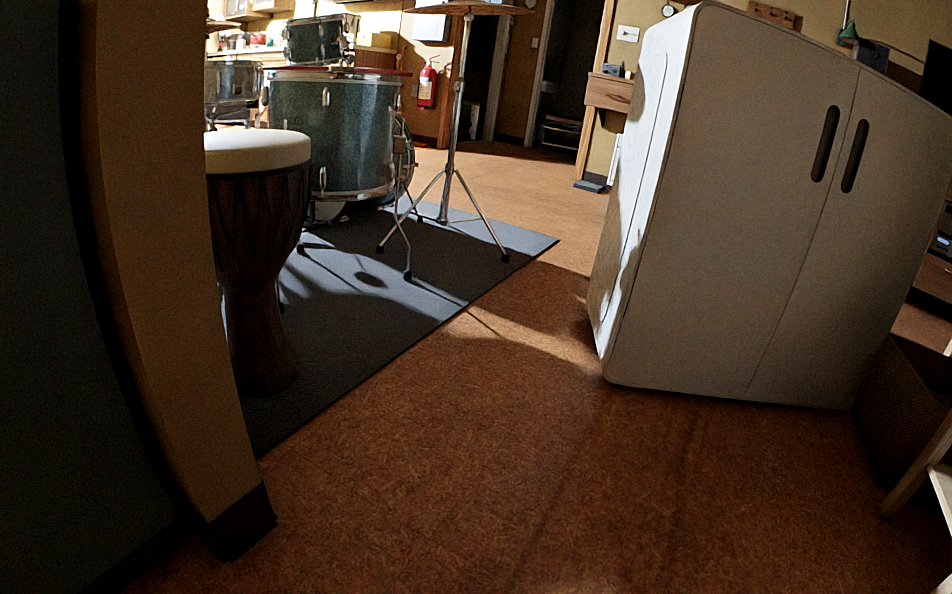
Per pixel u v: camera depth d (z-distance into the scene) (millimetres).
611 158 3267
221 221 591
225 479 471
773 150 745
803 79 671
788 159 748
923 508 680
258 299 754
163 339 352
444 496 692
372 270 1413
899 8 1790
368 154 1043
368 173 1068
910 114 651
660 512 704
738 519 691
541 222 2204
